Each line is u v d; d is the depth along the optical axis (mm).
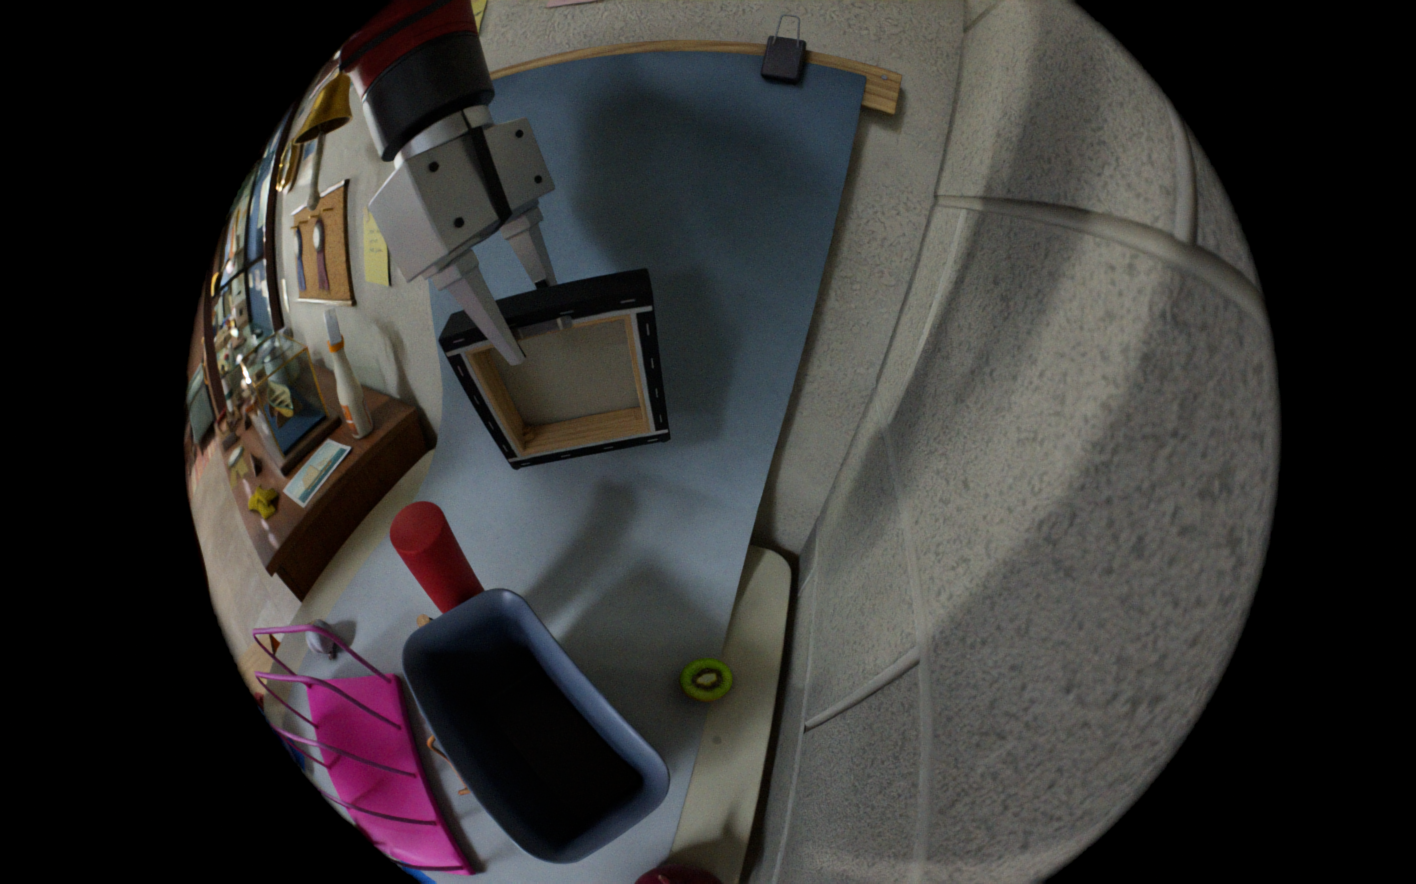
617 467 464
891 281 331
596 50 215
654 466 459
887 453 304
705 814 228
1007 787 58
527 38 212
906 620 187
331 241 370
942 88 208
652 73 230
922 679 147
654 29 215
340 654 217
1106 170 66
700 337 371
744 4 190
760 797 284
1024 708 75
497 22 187
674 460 454
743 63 217
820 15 187
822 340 379
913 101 225
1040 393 121
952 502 179
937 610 159
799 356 364
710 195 294
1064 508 95
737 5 192
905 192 279
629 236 325
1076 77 56
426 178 113
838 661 263
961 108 197
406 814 102
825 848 126
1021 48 88
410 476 478
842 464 451
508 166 162
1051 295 116
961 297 210
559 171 293
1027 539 111
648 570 441
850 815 131
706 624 409
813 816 166
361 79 51
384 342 495
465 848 112
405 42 51
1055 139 94
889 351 357
